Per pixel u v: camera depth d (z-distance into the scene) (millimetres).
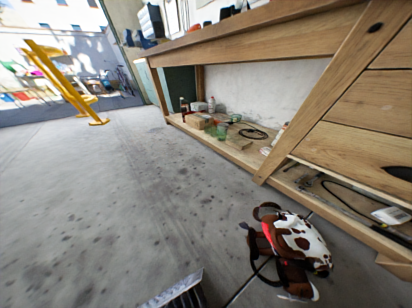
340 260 468
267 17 308
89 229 595
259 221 550
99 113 2250
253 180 786
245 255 491
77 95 1480
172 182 820
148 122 1769
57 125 1812
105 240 554
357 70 267
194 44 576
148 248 523
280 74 881
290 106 938
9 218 657
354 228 461
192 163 975
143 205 689
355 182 375
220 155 1048
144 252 512
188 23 1262
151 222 611
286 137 469
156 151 1137
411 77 227
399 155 284
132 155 1098
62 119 2040
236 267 463
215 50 522
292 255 409
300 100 870
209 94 1584
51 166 1013
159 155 1082
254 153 829
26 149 1261
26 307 403
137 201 712
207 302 377
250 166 742
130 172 916
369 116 289
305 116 386
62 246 541
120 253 512
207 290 418
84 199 737
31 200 746
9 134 1603
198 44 574
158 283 436
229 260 480
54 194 776
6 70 3320
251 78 1057
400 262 402
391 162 299
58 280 452
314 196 533
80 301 409
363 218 463
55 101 3400
